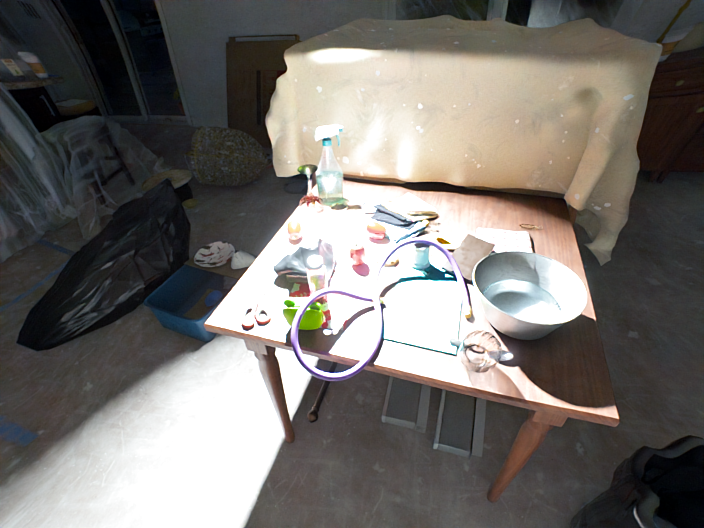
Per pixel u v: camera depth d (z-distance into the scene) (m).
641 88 1.030
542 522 1.203
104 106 4.866
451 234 1.220
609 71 1.036
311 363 1.755
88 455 1.440
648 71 1.021
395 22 1.949
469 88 1.197
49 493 1.353
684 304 1.930
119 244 2.022
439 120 1.285
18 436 1.527
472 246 1.113
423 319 0.931
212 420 1.553
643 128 2.751
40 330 1.833
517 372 0.806
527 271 0.957
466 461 1.379
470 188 1.445
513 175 1.324
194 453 1.443
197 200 2.980
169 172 3.074
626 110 1.052
